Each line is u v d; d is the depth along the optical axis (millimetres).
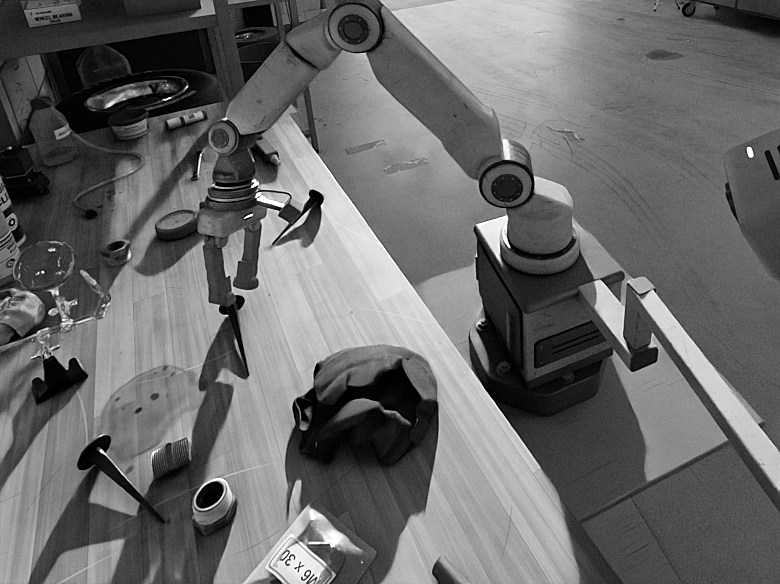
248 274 786
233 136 724
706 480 1418
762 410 1594
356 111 3603
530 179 760
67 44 1333
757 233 295
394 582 496
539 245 783
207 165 1203
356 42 676
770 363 1742
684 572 1236
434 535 530
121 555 520
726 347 1802
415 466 591
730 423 486
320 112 3601
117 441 624
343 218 1011
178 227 957
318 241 950
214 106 1503
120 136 1322
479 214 2515
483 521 540
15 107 1575
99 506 560
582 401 834
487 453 602
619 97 3727
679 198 2601
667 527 1320
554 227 776
